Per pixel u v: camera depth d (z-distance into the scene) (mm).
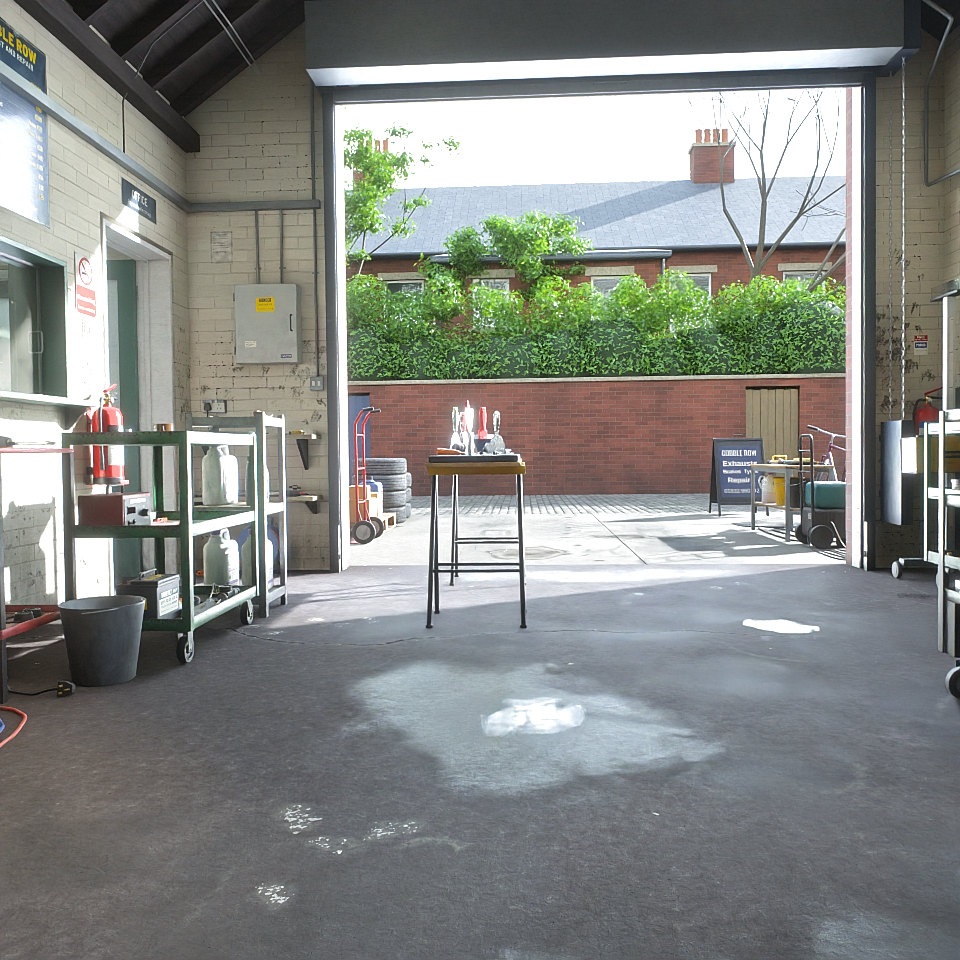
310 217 5628
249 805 1880
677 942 1338
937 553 4535
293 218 5635
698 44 5039
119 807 1878
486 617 3989
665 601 4355
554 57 5088
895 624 3723
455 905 1455
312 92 5570
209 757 2182
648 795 1909
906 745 2210
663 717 2465
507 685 2823
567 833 1724
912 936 1347
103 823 1797
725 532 7939
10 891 1520
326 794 1936
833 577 5097
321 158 5614
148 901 1480
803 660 3109
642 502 12846
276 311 5528
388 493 9276
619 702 2617
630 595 4548
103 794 1951
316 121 5609
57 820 1814
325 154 5523
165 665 3146
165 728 2419
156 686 2861
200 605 3556
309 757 2174
